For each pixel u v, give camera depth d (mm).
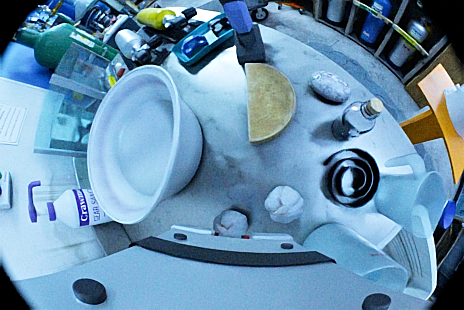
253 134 198
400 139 143
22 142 145
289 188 180
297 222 197
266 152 219
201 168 251
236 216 198
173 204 267
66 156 297
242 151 230
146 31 374
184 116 177
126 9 1399
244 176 227
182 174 195
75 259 158
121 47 287
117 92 216
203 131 254
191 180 256
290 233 198
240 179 229
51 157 240
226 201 234
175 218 264
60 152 246
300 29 1032
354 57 860
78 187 279
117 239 283
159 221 278
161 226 276
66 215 158
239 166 231
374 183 154
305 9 999
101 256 220
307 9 991
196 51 273
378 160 159
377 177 148
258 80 198
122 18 710
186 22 252
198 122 249
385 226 143
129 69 362
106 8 1031
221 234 186
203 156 251
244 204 224
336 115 186
